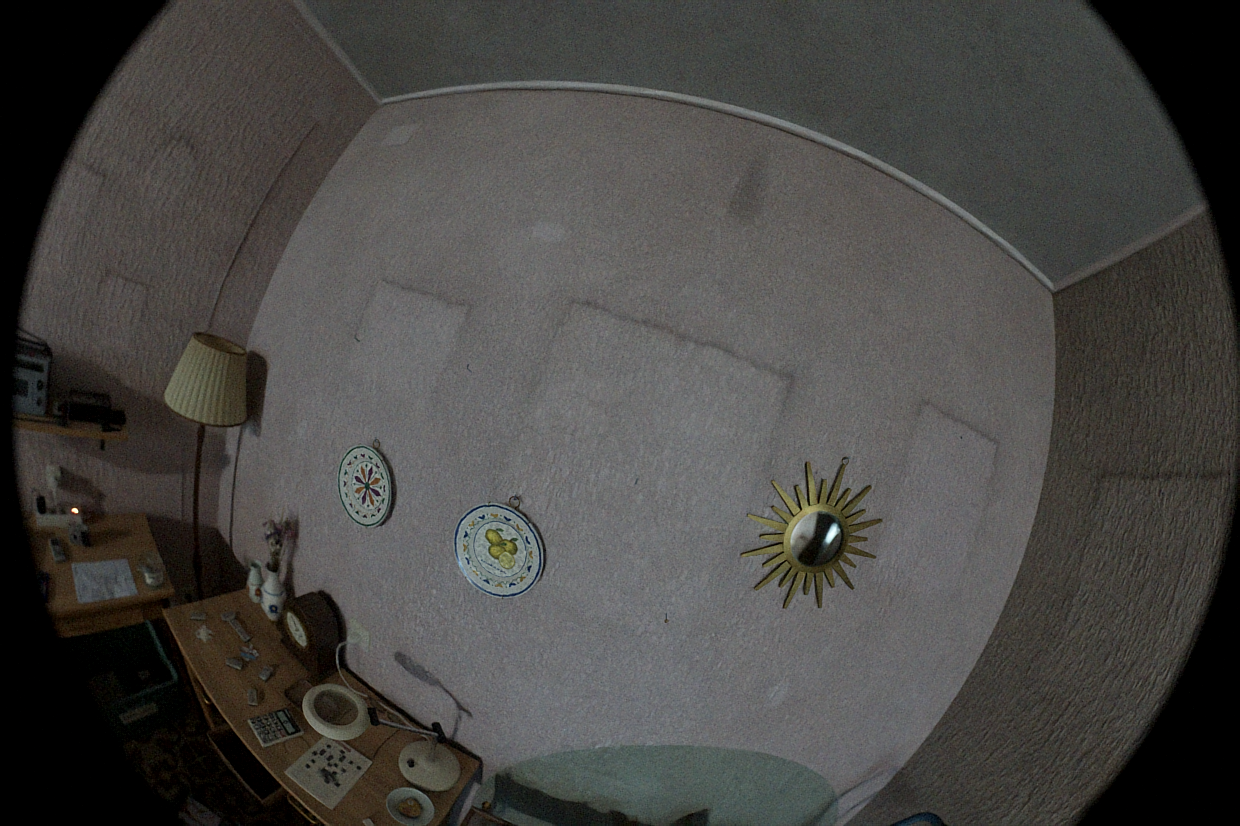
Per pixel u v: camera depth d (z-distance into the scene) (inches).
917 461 22.63
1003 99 9.87
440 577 25.65
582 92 30.00
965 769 10.57
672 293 26.15
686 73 24.98
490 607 24.95
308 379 29.66
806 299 25.02
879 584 21.87
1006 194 17.67
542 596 24.66
